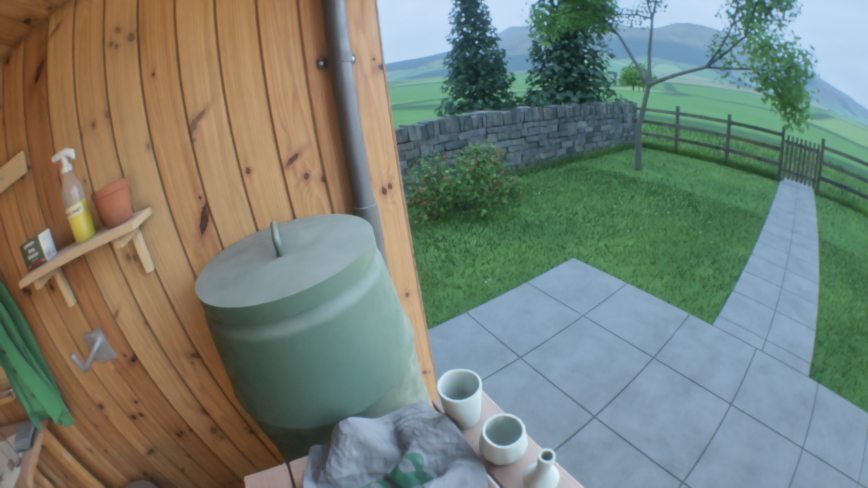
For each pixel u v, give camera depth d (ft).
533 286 8.435
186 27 1.809
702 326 5.854
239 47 2.156
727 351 4.997
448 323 7.486
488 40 46.477
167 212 2.257
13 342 1.050
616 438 4.172
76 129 1.466
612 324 6.617
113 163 1.817
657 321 6.379
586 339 6.365
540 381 5.591
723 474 2.872
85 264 1.825
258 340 1.603
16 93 0.777
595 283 8.117
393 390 2.141
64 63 1.132
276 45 2.325
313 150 2.848
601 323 6.717
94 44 1.295
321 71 2.627
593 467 3.824
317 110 2.739
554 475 1.262
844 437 1.788
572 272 8.748
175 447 2.753
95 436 2.001
